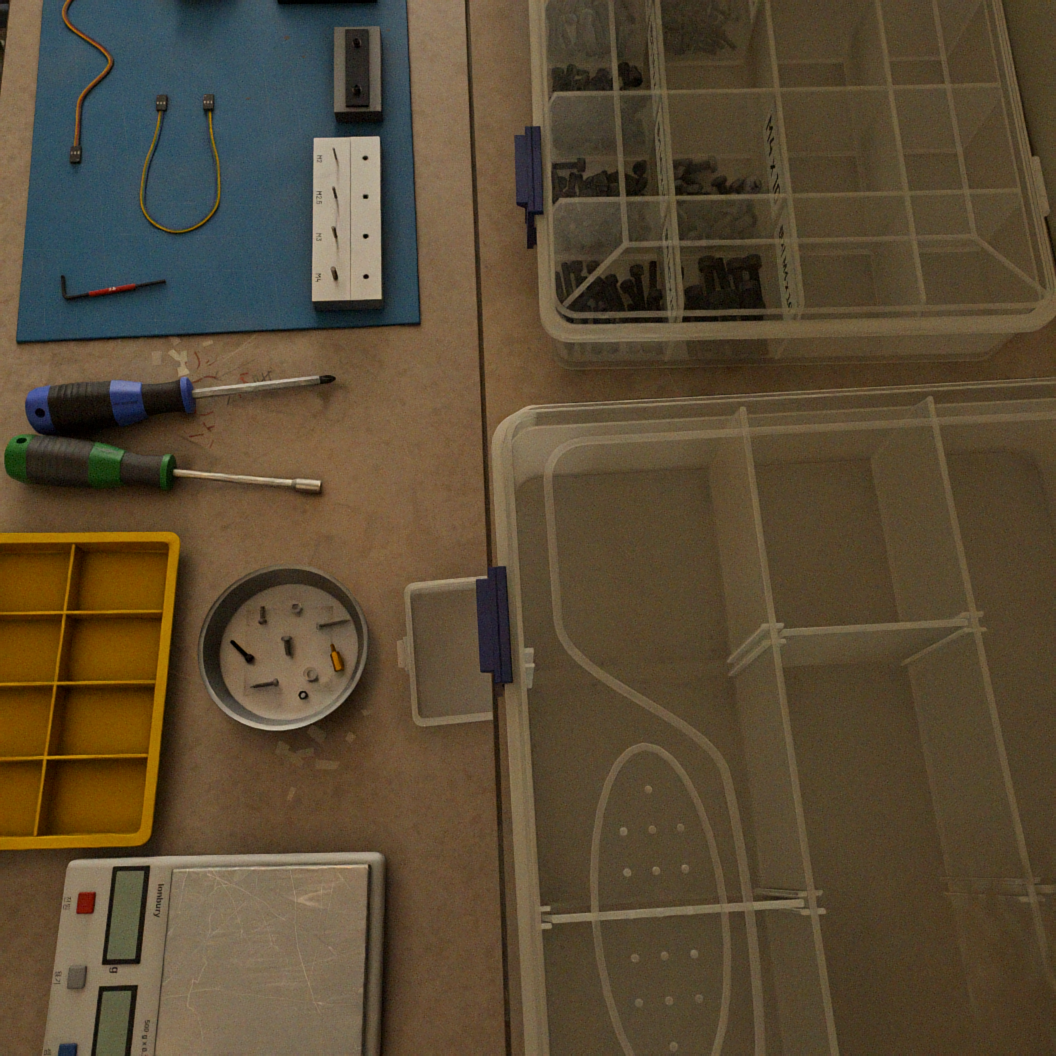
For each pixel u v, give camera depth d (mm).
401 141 813
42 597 697
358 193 782
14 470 698
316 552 712
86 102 819
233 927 612
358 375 754
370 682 685
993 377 394
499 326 398
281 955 608
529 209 367
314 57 836
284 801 661
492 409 387
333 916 615
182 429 739
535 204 368
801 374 393
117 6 847
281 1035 595
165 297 768
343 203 779
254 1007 599
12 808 655
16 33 841
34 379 749
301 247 783
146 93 822
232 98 823
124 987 606
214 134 812
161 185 797
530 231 379
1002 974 273
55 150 805
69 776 661
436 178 807
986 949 275
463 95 831
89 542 692
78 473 700
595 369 393
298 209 793
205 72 830
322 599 691
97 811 655
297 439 738
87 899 619
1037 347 398
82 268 774
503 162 420
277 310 766
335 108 807
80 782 660
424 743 674
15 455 695
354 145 795
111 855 650
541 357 394
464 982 631
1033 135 431
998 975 273
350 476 730
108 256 777
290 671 676
